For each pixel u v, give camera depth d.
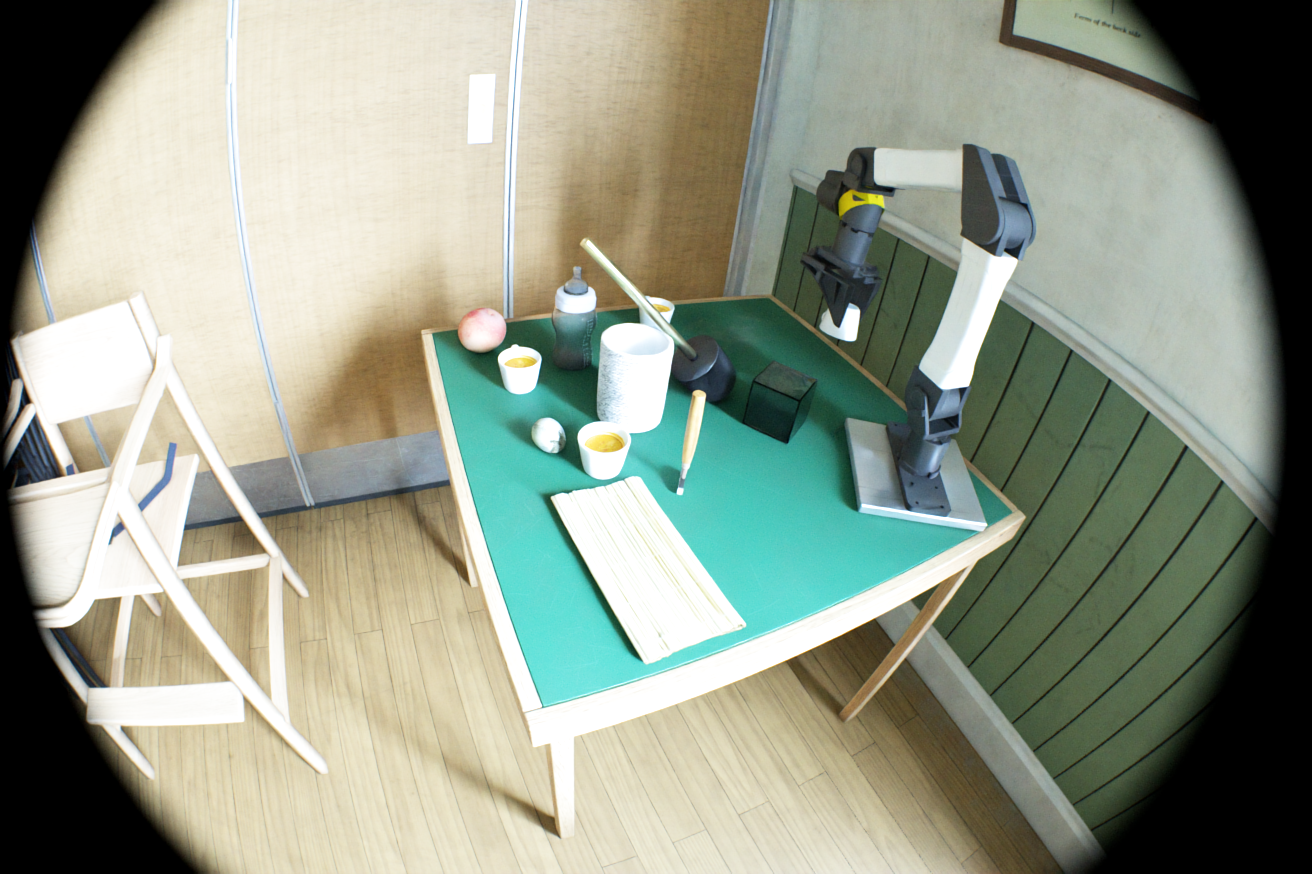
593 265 1.431
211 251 0.972
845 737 1.115
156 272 0.918
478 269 1.309
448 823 0.872
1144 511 0.698
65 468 0.694
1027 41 0.696
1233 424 0.518
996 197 0.535
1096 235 0.724
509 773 0.992
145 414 0.586
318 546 1.390
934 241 1.057
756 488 0.746
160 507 0.720
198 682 0.957
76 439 0.972
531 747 1.050
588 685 0.496
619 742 1.086
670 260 1.514
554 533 0.648
